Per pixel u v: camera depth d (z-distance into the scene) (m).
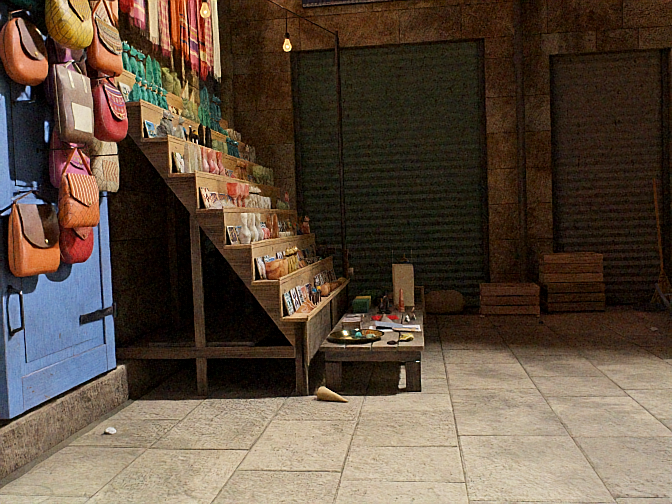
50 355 2.567
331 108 6.393
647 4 5.850
